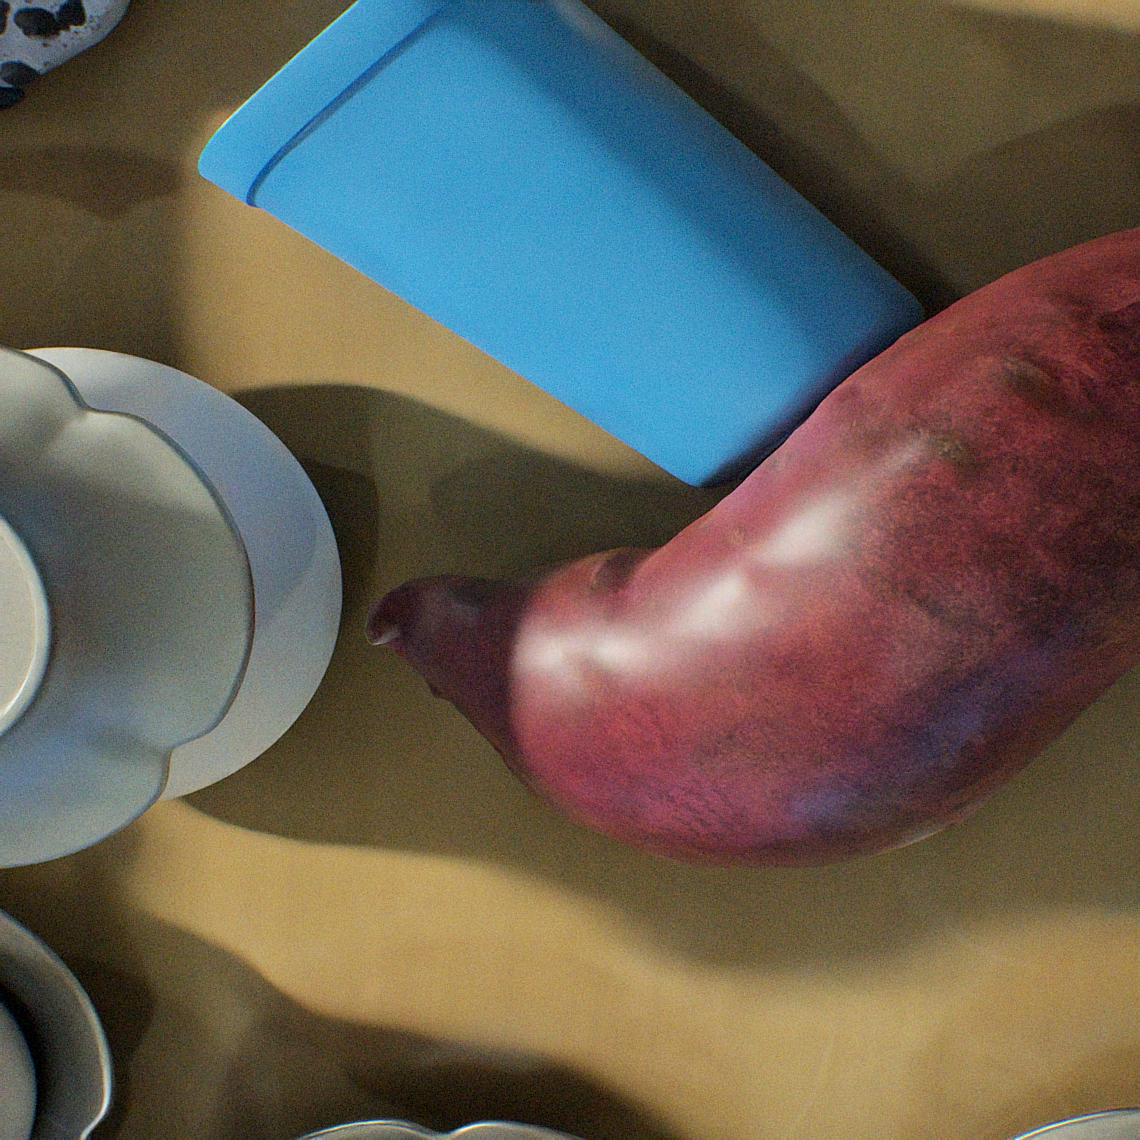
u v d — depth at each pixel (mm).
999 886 443
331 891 478
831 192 435
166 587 402
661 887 460
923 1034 450
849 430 370
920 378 369
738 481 446
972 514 358
